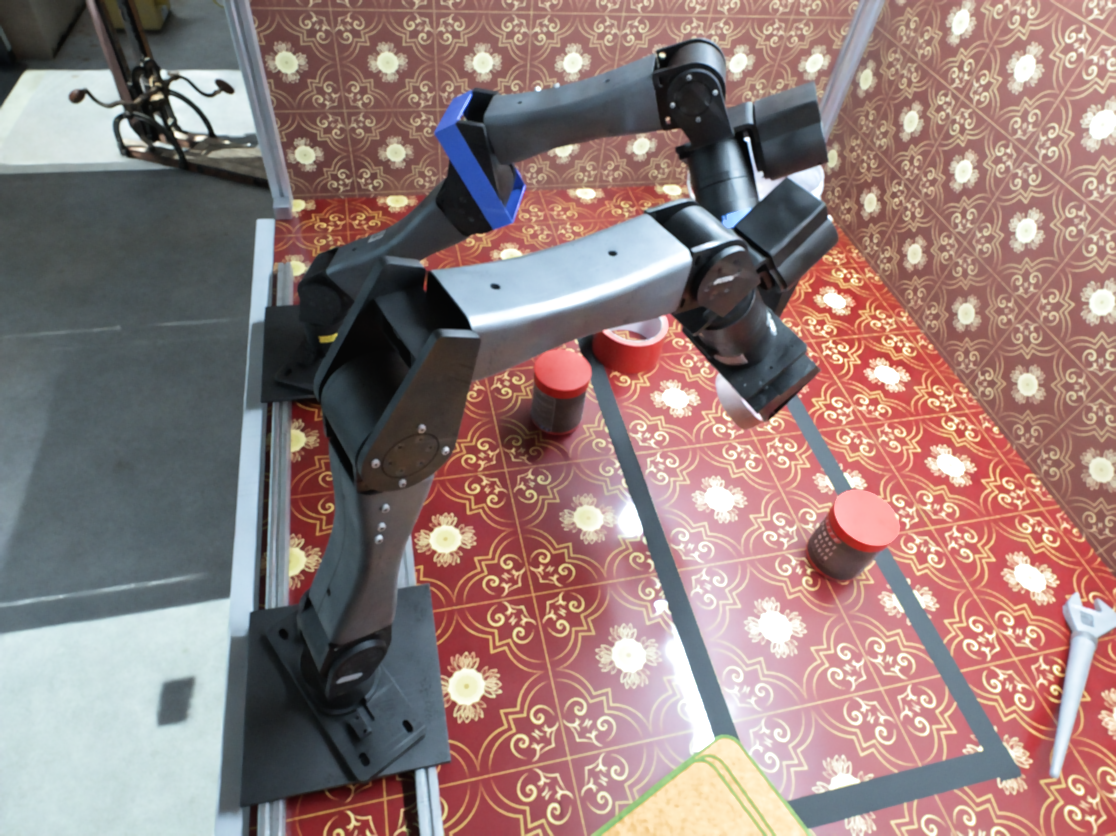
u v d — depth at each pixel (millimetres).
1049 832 698
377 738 659
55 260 2327
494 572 821
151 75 2630
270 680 692
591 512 887
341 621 547
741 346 599
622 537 868
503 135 682
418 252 805
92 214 2499
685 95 622
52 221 2453
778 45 1229
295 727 667
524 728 712
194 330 2186
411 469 439
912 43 1132
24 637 1543
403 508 476
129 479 1823
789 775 708
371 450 403
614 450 955
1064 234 916
